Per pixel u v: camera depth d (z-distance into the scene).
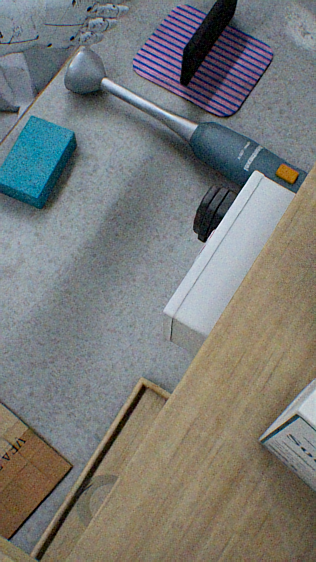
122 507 0.491
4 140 1.025
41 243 0.977
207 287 0.574
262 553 0.482
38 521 0.865
